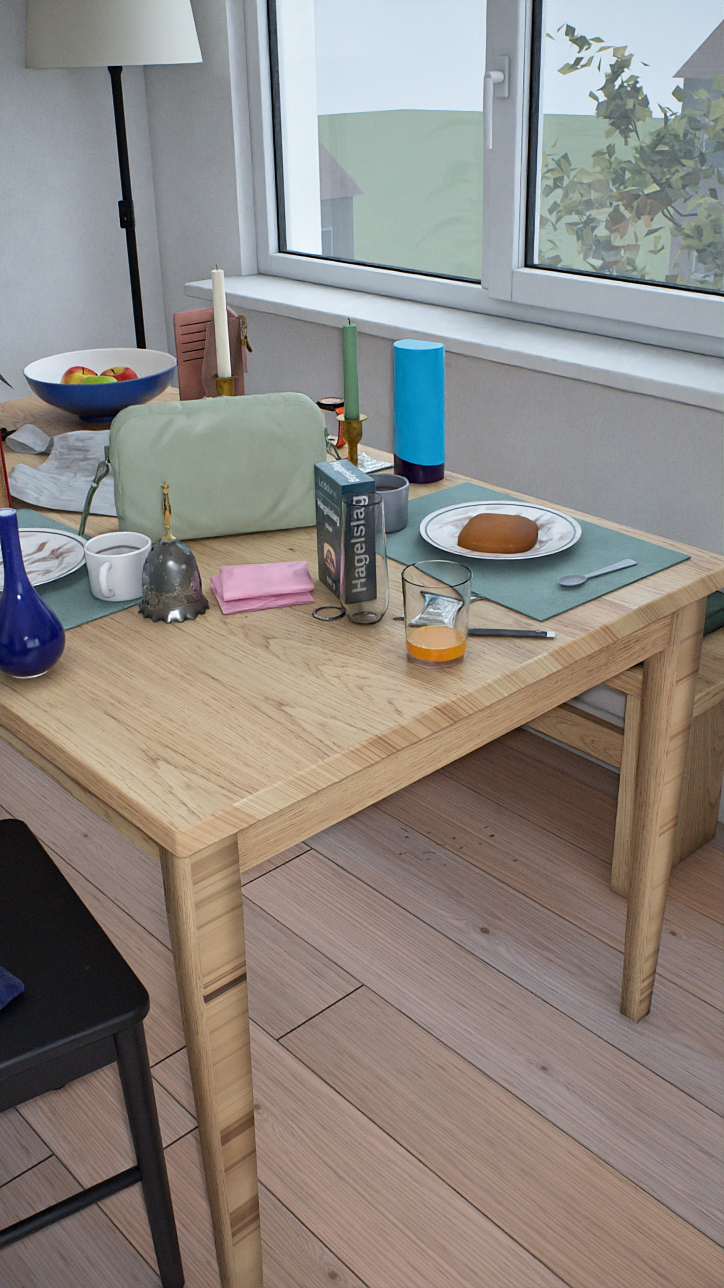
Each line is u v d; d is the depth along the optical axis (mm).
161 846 1125
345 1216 1559
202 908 1118
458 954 2006
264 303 2643
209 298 2786
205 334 2112
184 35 2542
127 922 2097
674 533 2211
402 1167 1626
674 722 1614
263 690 1258
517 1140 1662
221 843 1108
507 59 2174
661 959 1983
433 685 1260
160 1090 1756
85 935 1370
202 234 2979
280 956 2011
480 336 2265
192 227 3000
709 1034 1830
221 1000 1179
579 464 2325
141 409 1560
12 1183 1613
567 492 2369
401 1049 1819
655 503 2221
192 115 2864
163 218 3079
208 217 2940
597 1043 1820
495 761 2539
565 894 2140
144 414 1555
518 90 2193
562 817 2351
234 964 1174
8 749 2623
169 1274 1449
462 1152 1646
